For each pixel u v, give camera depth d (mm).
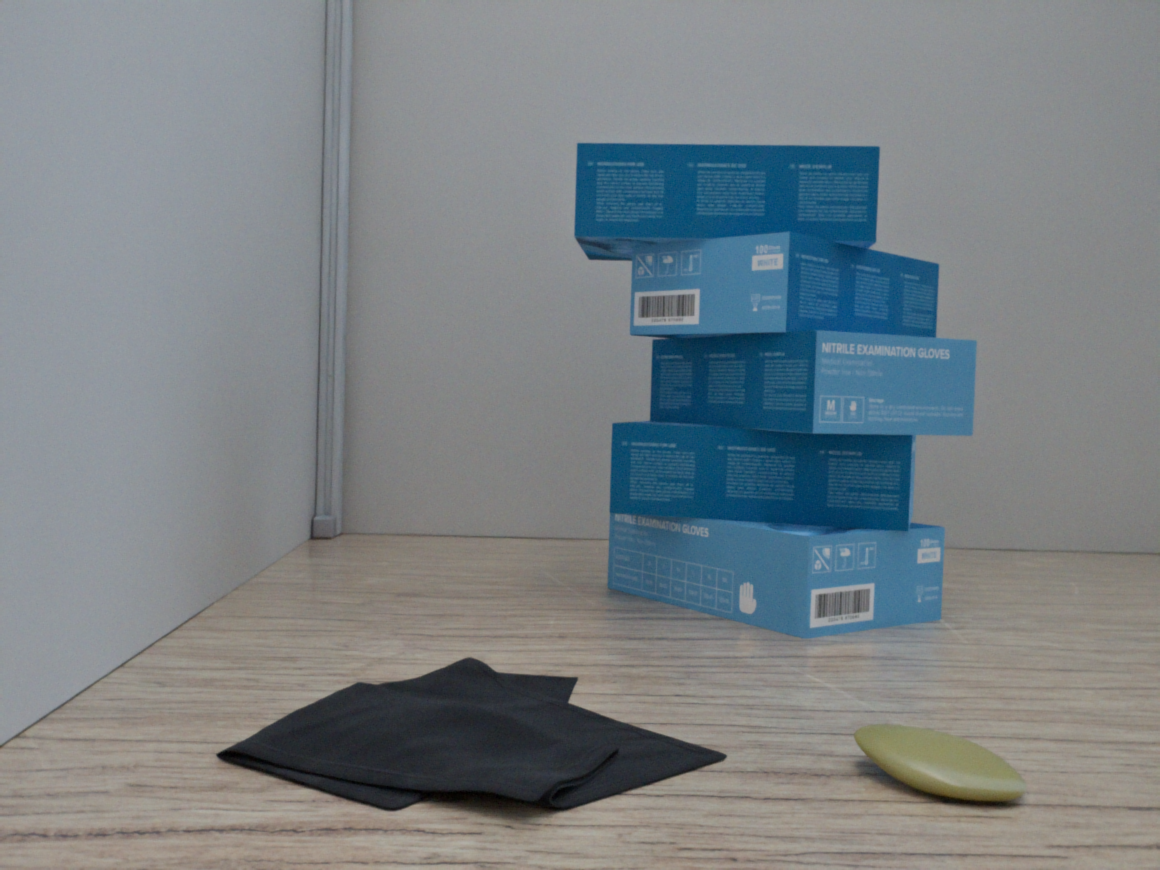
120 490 515
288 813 349
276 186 808
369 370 1009
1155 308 1036
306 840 329
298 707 464
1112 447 1039
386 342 1009
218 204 661
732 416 697
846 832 348
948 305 1028
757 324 661
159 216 558
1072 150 1027
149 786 369
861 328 706
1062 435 1037
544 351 1015
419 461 1014
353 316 1007
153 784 371
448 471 1015
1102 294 1033
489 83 1004
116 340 504
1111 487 1040
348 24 978
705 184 685
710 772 399
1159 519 1043
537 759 393
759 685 522
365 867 312
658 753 414
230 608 662
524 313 1013
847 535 642
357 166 1002
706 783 388
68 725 431
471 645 585
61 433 448
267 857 317
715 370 715
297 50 866
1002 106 1023
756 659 573
